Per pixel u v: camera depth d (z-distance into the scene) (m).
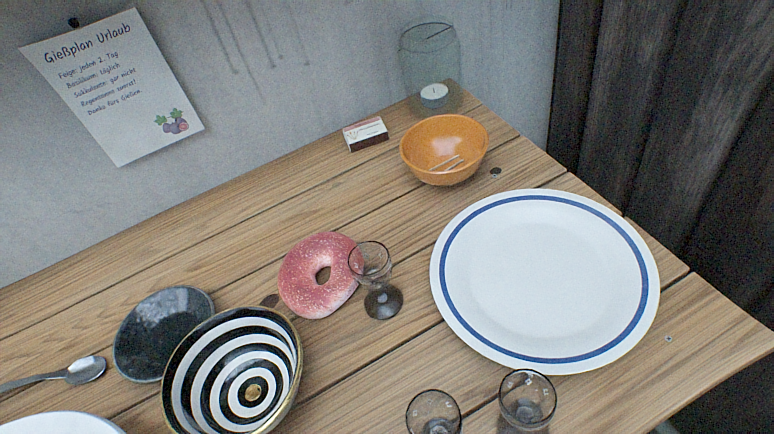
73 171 0.522
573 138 0.785
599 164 0.750
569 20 0.660
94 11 0.438
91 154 0.520
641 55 0.578
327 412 0.399
